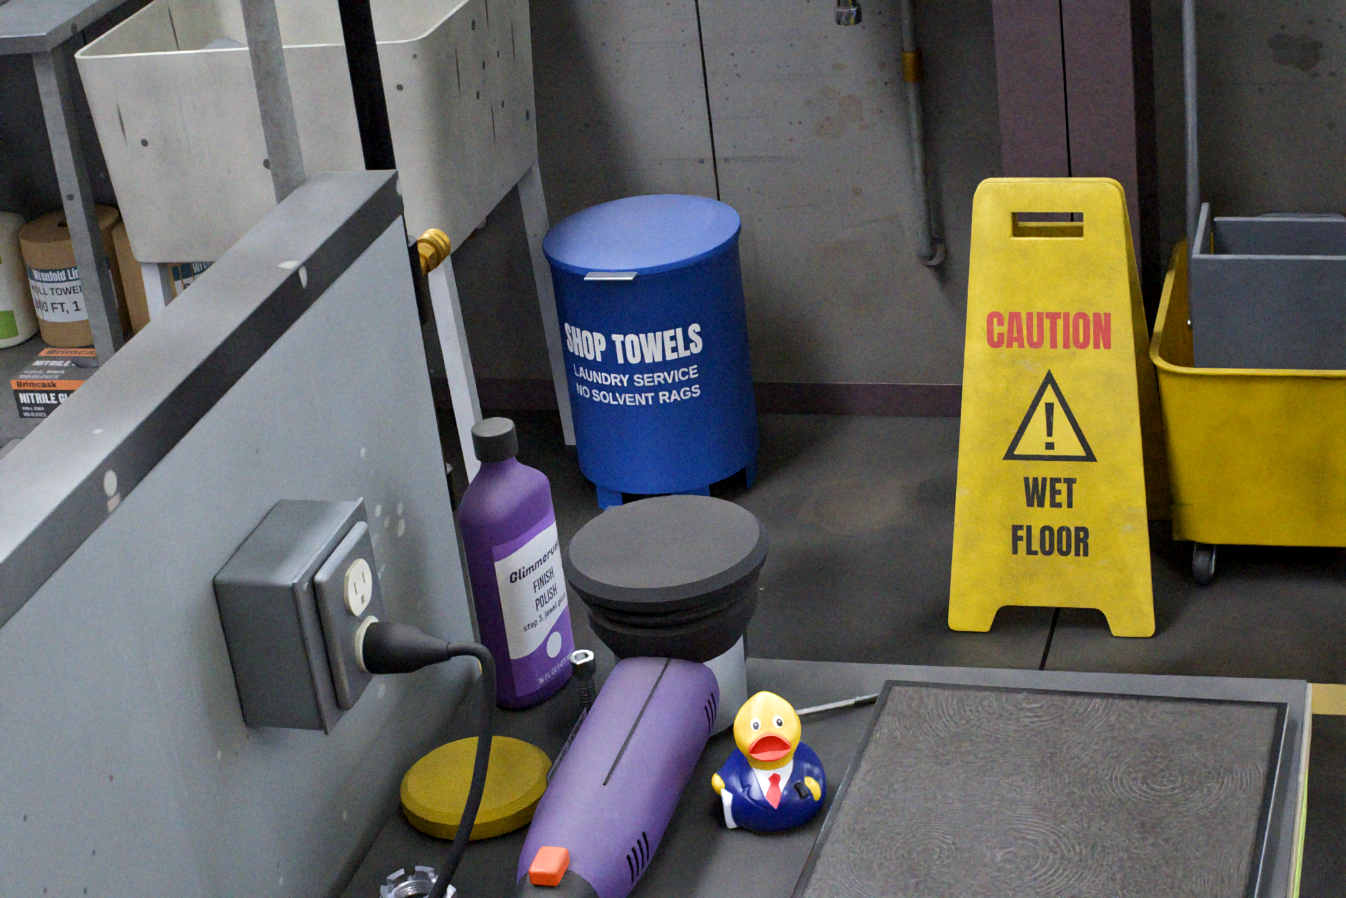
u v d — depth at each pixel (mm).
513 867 1537
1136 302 3396
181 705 1362
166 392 1339
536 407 4292
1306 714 1589
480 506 1641
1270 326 3244
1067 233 3344
